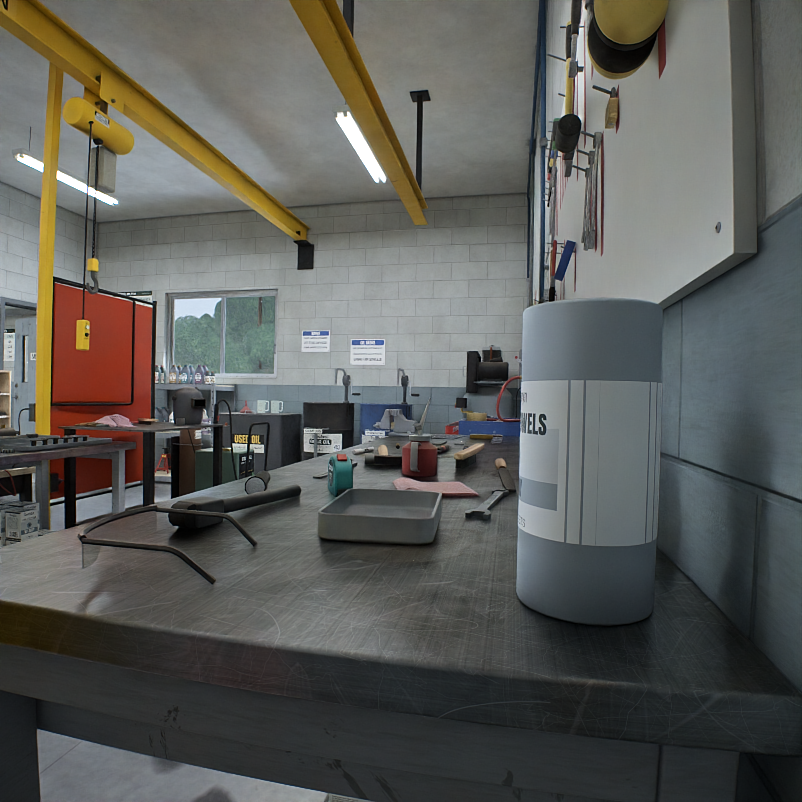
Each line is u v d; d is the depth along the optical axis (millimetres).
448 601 472
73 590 470
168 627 404
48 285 3227
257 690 386
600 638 399
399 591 495
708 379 506
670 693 326
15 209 5806
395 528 652
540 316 449
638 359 420
